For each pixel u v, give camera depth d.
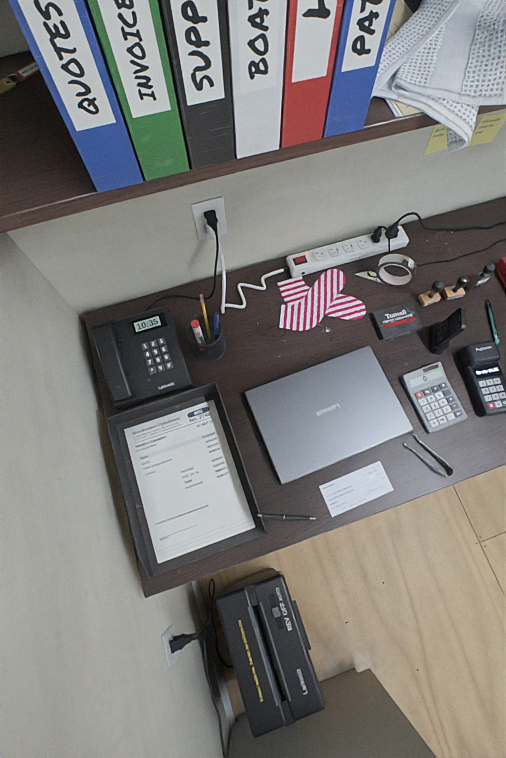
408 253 1.122
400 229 1.108
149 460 0.914
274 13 0.331
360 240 1.090
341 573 1.509
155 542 0.855
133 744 0.621
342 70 0.396
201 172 0.457
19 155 0.452
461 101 0.472
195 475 0.905
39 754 0.413
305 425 0.928
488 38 0.462
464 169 1.039
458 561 1.527
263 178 0.851
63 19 0.289
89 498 0.763
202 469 0.910
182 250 0.974
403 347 1.024
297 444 0.913
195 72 0.353
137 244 0.905
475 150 0.985
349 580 1.501
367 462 0.926
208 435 0.935
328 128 0.455
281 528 0.876
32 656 0.456
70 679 0.514
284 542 0.866
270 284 1.082
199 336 0.857
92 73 0.327
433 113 0.478
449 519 1.578
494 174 1.101
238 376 0.993
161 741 0.727
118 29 0.306
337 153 0.853
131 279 1.008
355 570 1.513
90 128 0.368
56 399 0.756
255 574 1.430
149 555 0.850
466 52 0.476
